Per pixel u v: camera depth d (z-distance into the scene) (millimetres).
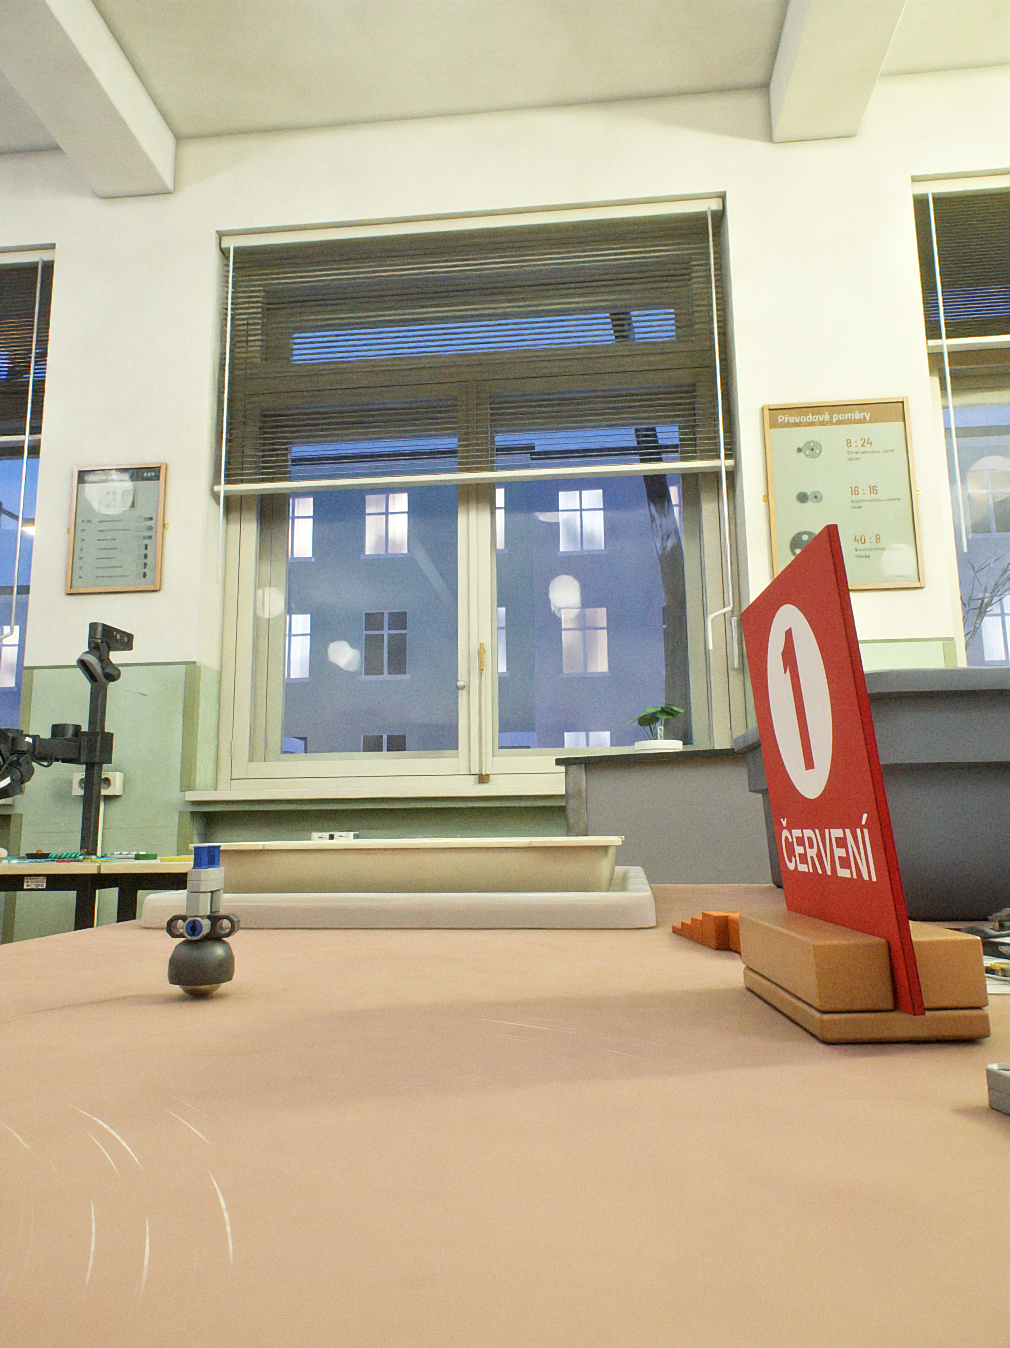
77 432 3205
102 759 2787
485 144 3234
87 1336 103
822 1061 221
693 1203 137
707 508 3140
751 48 3004
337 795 2857
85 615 3086
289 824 3040
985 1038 243
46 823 2978
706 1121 176
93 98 2898
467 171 3223
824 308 3007
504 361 3306
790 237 3061
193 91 3149
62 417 3220
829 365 2973
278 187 3288
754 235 3075
